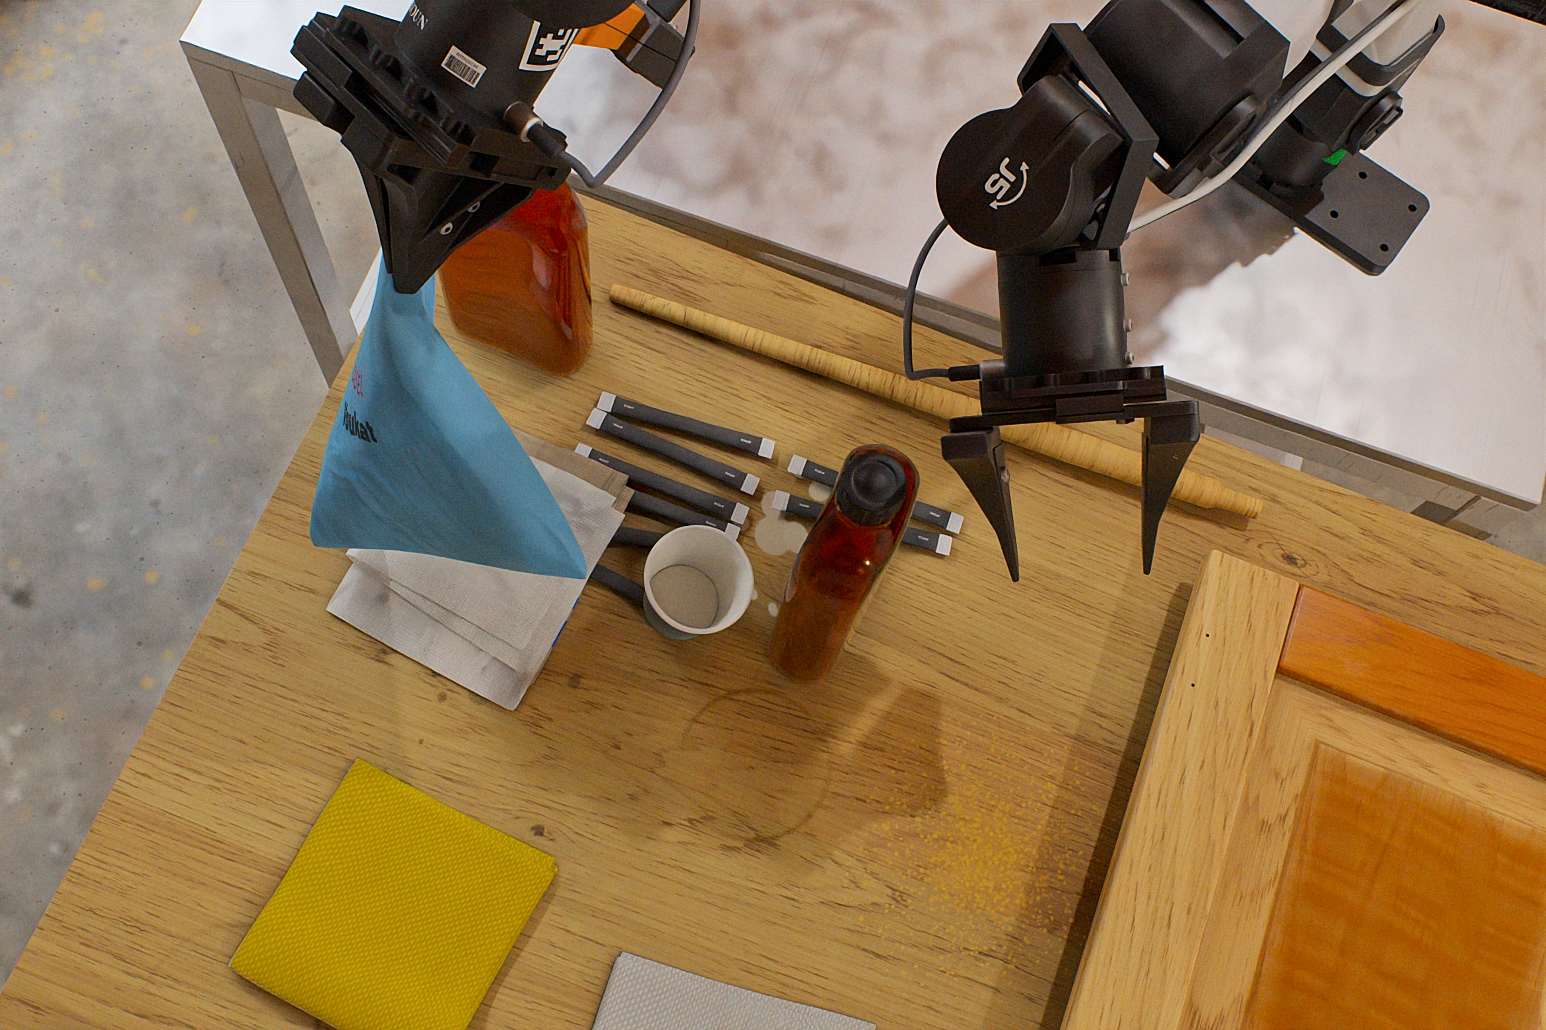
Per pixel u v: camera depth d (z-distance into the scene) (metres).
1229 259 1.046
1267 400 1.012
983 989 0.860
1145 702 0.924
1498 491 1.006
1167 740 0.878
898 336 0.992
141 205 1.775
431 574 0.904
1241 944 0.848
